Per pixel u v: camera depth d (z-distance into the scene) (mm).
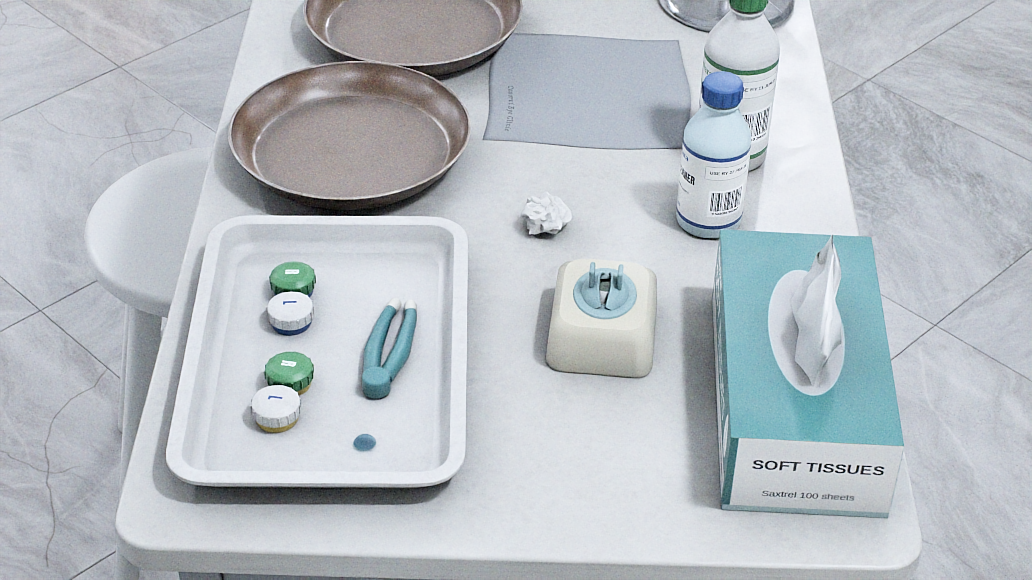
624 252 1422
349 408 1271
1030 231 2702
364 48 1641
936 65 3062
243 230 1406
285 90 1559
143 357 1923
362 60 1582
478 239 1432
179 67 3010
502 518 1197
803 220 1460
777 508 1203
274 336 1330
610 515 1201
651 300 1321
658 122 1564
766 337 1239
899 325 2526
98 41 3070
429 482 1190
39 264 2595
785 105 1591
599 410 1280
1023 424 2372
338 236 1410
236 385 1288
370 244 1412
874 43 3113
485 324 1351
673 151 1532
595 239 1435
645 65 1636
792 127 1564
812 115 1579
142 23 3118
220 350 1316
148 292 1854
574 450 1248
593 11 1710
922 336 2508
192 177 2015
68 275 2576
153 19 3129
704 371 1315
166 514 1194
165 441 1247
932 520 2234
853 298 1274
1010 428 2366
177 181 2008
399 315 1351
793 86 1615
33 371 2416
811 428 1170
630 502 1211
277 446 1240
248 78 1608
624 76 1621
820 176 1508
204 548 1172
